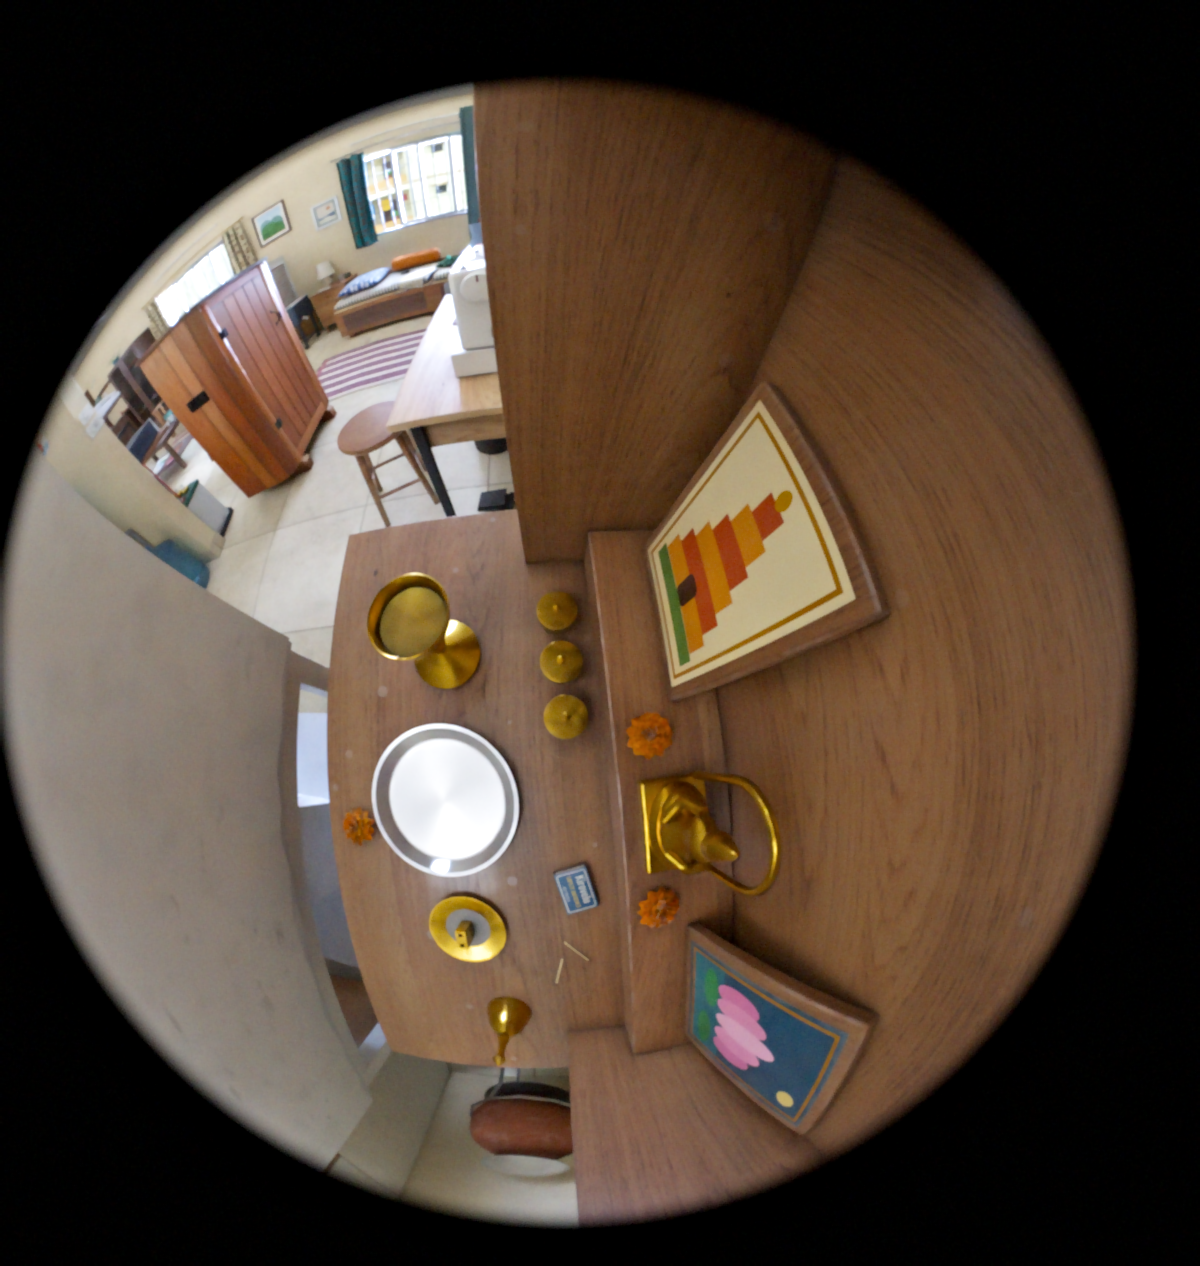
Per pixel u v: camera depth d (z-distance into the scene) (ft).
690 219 0.260
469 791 1.231
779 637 0.630
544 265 0.383
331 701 1.304
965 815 0.228
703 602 0.895
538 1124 0.902
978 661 0.240
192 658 0.864
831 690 0.577
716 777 0.828
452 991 0.977
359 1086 0.701
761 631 0.683
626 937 0.930
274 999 0.667
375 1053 1.127
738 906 0.889
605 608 1.194
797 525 0.554
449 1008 0.944
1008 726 0.179
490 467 4.875
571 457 0.920
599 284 0.429
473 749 1.274
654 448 0.895
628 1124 0.347
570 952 1.060
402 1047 0.827
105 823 0.275
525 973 1.025
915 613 0.357
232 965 0.574
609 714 1.107
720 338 0.532
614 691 1.118
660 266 0.379
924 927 0.227
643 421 0.798
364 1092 0.682
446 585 1.456
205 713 0.903
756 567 0.684
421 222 4.572
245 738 1.137
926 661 0.340
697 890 0.941
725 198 0.190
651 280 0.413
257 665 1.287
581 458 0.927
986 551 0.206
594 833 1.203
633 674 1.134
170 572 0.715
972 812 0.216
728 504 0.753
